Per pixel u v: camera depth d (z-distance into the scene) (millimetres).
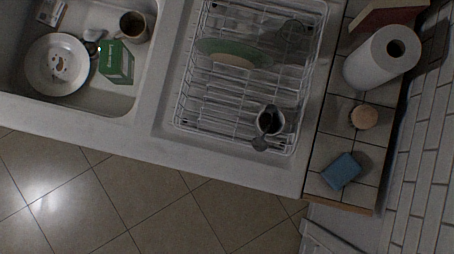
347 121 1230
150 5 1358
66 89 1401
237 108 1239
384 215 1203
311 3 1253
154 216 2096
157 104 1229
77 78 1405
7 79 1397
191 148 1219
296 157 1217
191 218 2095
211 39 1048
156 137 1222
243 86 1248
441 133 1001
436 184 966
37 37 1432
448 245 855
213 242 2086
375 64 1015
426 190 1000
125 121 1226
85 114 1229
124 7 1432
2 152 2120
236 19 1235
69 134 1222
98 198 2103
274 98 1220
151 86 1233
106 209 2098
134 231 2090
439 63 1096
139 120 1225
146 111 1227
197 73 1251
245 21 1235
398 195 1145
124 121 1226
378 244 1195
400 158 1189
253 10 1262
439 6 1182
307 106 1229
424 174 1029
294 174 1214
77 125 1224
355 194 1213
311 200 1211
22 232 2089
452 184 896
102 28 1435
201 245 2085
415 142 1121
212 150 1219
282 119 1122
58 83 1414
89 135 1221
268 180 1212
